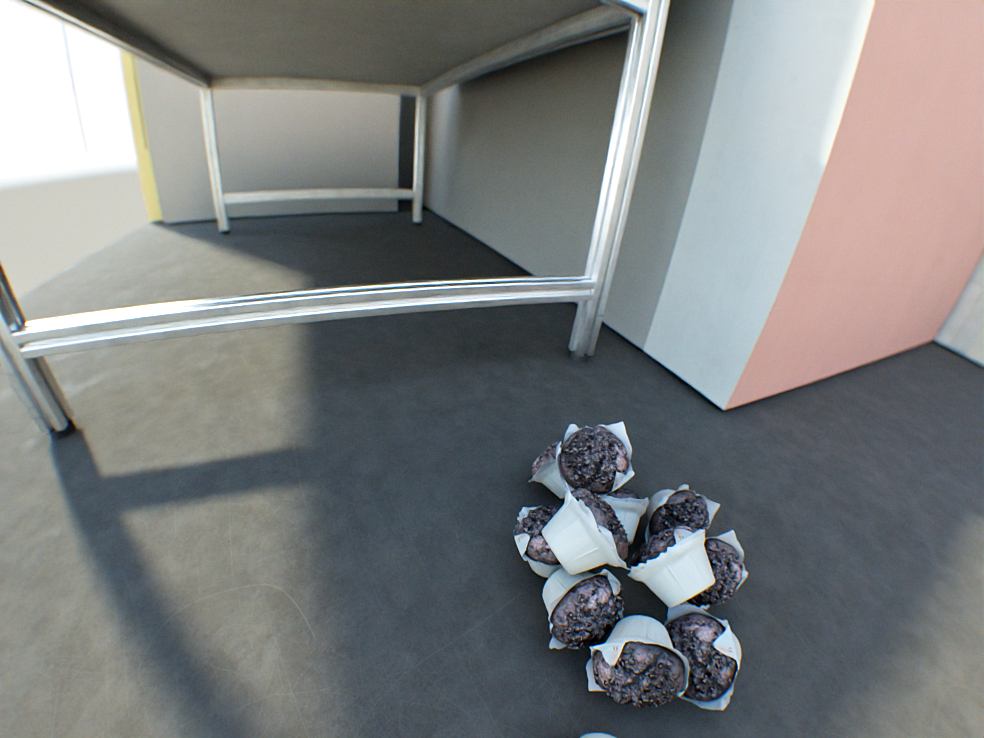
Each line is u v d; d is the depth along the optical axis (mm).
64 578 350
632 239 1031
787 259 644
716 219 775
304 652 354
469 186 2096
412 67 1438
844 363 1082
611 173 755
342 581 434
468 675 358
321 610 398
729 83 663
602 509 363
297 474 572
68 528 406
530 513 473
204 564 416
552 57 1197
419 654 372
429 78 1666
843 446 766
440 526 525
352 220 2386
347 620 393
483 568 475
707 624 332
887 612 414
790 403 915
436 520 533
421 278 1441
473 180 2031
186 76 1206
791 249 632
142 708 267
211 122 1603
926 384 1158
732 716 322
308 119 2169
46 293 1084
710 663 306
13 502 412
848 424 851
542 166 1388
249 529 474
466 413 756
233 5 688
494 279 789
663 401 863
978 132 747
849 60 453
